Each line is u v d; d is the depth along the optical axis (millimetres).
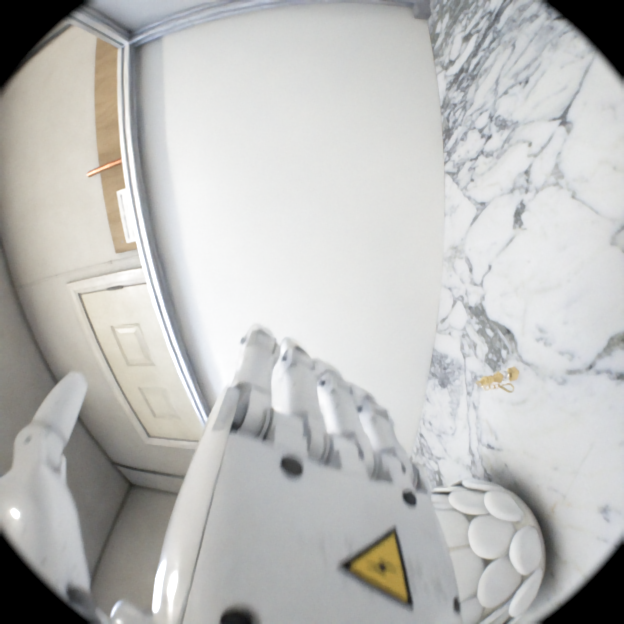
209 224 483
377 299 552
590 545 105
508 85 202
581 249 174
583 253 172
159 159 423
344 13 304
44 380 1093
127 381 1150
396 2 278
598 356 159
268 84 373
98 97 591
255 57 347
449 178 425
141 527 1331
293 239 499
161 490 1658
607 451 129
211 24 304
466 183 372
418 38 321
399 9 292
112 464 1521
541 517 193
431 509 65
